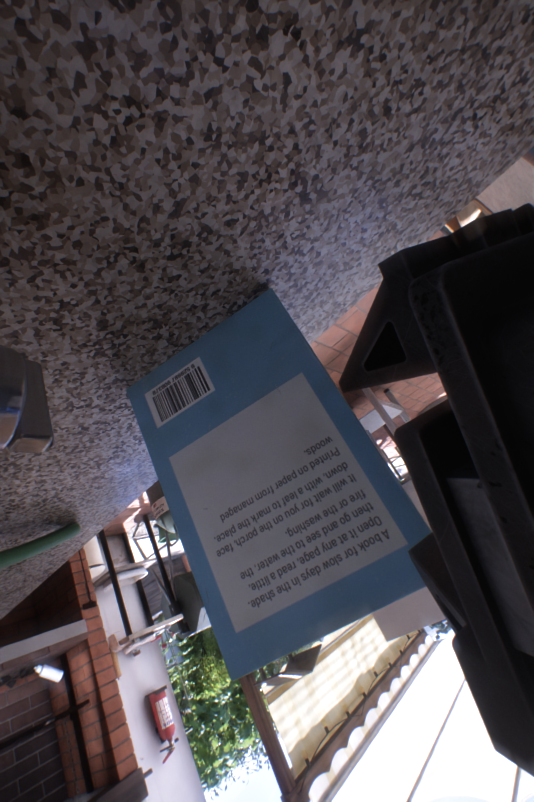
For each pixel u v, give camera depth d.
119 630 3.043
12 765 2.134
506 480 0.070
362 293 0.319
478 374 0.068
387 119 0.200
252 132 0.176
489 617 0.085
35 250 0.178
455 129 0.223
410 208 0.261
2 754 2.134
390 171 0.228
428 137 0.220
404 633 2.579
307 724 3.027
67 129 0.146
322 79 0.170
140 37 0.134
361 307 2.146
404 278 0.101
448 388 0.073
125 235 0.190
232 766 7.735
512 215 0.107
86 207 0.172
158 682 3.006
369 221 0.254
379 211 0.251
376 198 0.241
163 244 0.203
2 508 0.355
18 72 0.128
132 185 0.173
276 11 0.144
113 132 0.153
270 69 0.159
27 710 2.312
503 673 0.088
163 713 2.782
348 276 0.293
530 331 0.062
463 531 0.085
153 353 0.270
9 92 0.131
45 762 2.230
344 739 3.158
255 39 0.148
